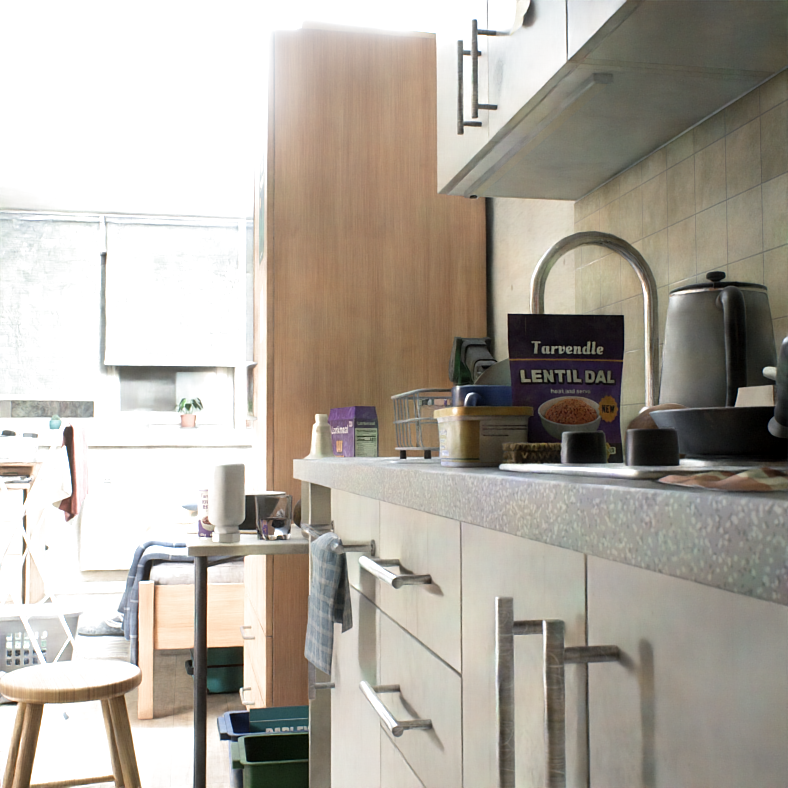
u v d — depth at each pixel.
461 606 0.937
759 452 0.738
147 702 3.604
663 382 1.297
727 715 0.475
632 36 1.344
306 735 2.347
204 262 7.018
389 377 2.770
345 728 1.600
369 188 2.786
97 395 6.825
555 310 2.372
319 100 2.771
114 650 4.820
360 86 2.795
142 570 3.688
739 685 0.464
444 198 2.826
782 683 0.431
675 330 1.283
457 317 2.816
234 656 3.962
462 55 1.848
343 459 1.782
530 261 2.547
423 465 1.217
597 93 1.520
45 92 4.573
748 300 1.250
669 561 0.462
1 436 6.318
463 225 2.832
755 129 1.522
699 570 0.435
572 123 1.703
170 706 3.779
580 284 2.195
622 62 1.434
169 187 6.235
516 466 0.846
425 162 2.820
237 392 7.050
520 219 2.626
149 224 6.961
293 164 2.748
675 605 0.526
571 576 0.667
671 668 0.529
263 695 2.729
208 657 3.936
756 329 1.247
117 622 5.316
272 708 2.554
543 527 0.625
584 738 0.644
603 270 2.074
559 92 1.554
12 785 2.280
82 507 6.721
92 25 3.854
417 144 2.818
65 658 4.406
